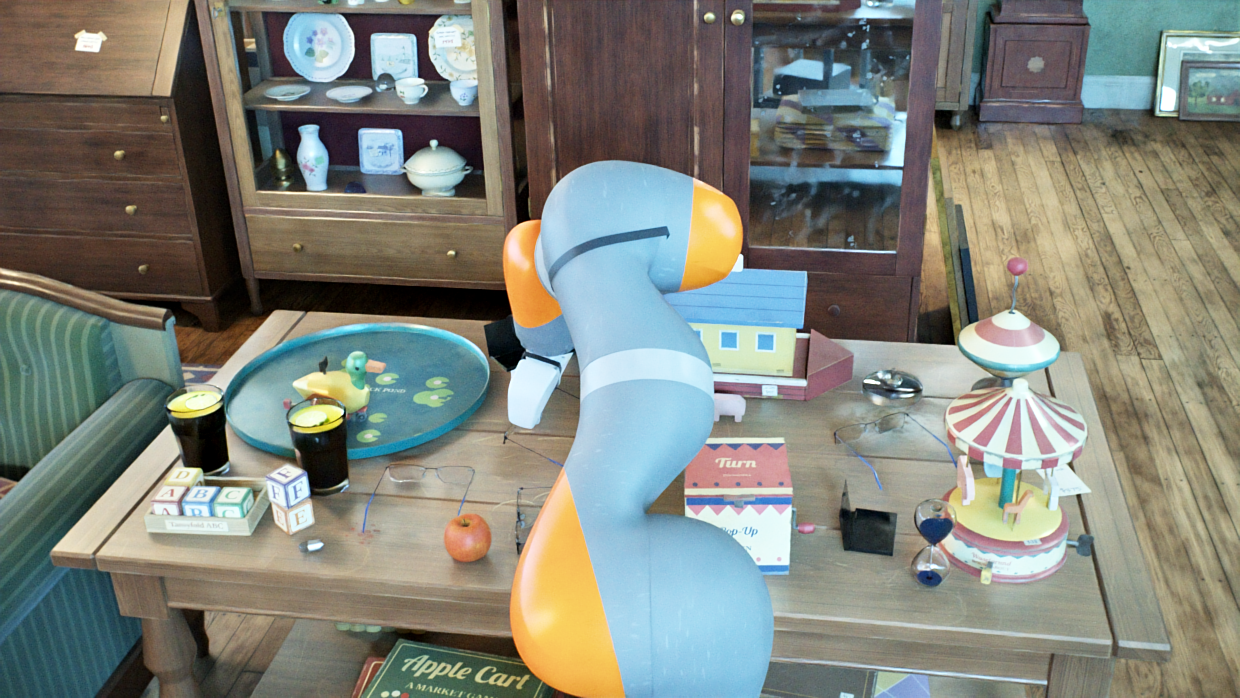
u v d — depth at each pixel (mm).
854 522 1820
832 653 1733
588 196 1340
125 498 1917
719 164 3503
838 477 1925
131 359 2442
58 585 2099
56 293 2398
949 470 1936
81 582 2163
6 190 3996
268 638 2777
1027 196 5002
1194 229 4674
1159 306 4119
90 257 4057
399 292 4340
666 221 1348
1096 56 5895
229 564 1767
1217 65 5753
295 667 2400
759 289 2107
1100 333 3962
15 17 3893
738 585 1158
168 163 3863
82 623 2172
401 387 2191
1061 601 1658
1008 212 4859
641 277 1315
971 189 5082
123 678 2301
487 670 2247
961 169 5288
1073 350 3867
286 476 1807
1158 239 4600
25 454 2451
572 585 1150
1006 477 1715
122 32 3828
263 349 2338
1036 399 1658
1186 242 4570
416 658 2279
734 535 1692
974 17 5484
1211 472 3268
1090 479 1905
